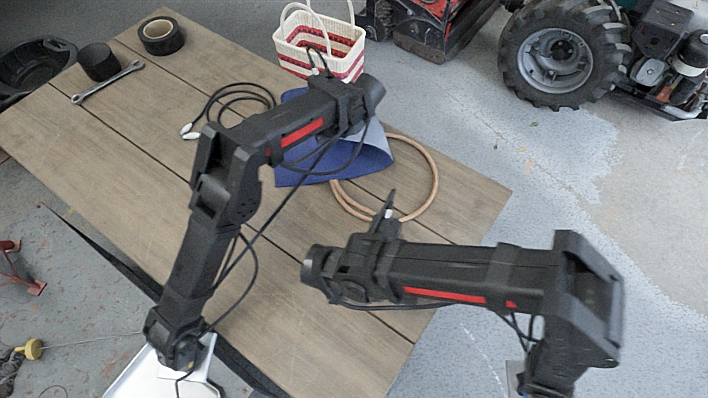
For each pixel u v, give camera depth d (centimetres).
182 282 59.2
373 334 75.7
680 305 157.1
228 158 54.3
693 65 157.4
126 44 118.3
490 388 143.8
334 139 65.9
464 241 84.8
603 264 37.7
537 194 183.4
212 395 96.3
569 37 176.2
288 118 57.5
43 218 121.9
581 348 36.5
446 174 93.3
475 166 191.7
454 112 208.9
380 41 233.5
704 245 169.4
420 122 205.9
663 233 172.5
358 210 89.0
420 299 78.8
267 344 75.1
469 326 154.7
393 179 92.9
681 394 141.5
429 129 203.5
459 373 146.4
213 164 57.7
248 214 56.7
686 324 153.4
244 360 150.1
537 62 198.0
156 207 90.4
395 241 47.0
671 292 159.7
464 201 89.6
